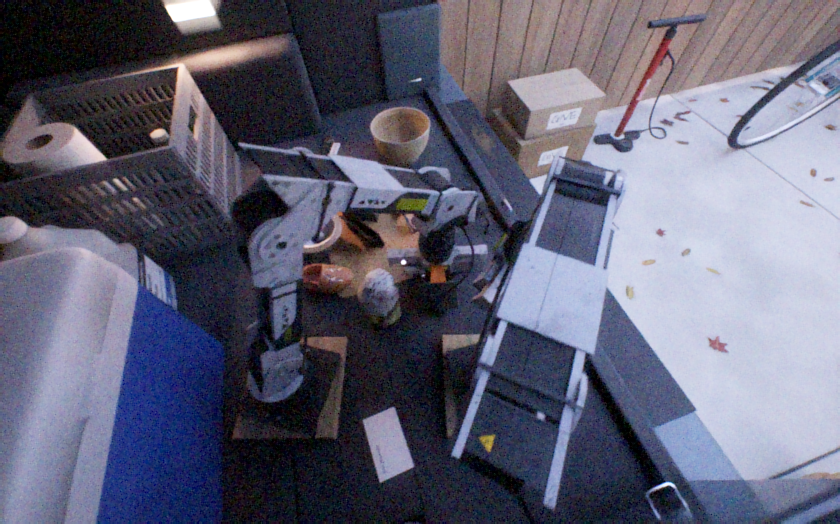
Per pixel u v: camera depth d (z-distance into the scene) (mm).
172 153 627
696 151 1841
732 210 1603
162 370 488
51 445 314
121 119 884
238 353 684
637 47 1749
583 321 244
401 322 708
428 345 678
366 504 537
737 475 543
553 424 222
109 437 372
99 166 604
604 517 516
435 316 712
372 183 374
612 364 643
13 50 781
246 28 882
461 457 251
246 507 541
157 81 802
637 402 604
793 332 1267
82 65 840
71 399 344
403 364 658
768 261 1441
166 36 845
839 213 1567
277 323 419
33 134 641
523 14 1438
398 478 554
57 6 747
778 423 1102
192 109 777
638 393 613
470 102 1145
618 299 1371
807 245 1477
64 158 623
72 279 394
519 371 228
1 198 593
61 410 332
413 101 1160
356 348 680
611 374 611
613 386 600
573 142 1656
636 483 538
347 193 352
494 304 339
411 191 414
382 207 394
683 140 1896
